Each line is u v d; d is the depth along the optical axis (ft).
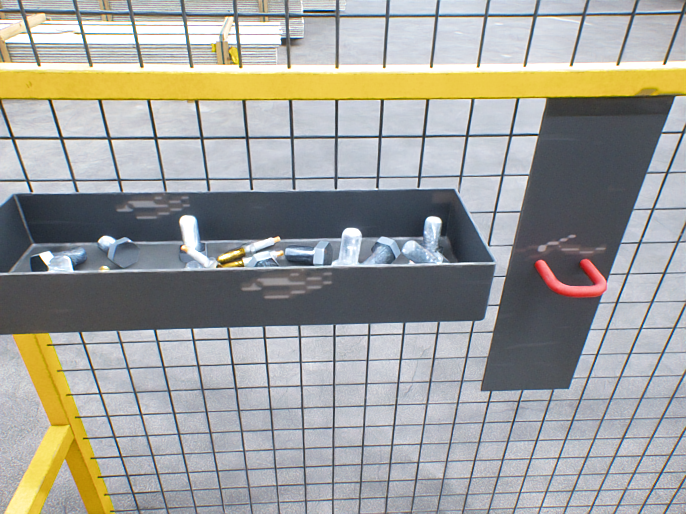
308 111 13.865
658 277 7.631
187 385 5.786
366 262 1.844
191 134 12.314
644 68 1.829
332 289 1.590
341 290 1.594
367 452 5.092
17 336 2.310
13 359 6.107
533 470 4.960
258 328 6.588
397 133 12.545
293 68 1.797
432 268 1.568
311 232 2.074
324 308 1.629
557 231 2.189
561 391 5.781
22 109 13.600
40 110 13.565
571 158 2.012
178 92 1.779
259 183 10.135
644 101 1.907
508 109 14.158
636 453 5.141
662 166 10.996
